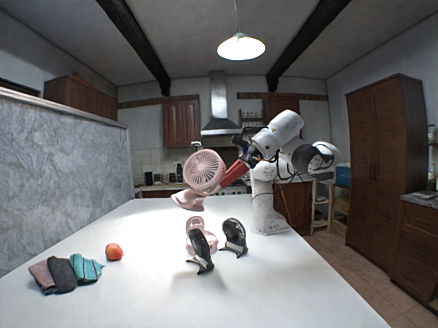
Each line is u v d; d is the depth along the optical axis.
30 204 0.672
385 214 1.502
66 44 1.488
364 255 1.808
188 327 0.396
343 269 1.705
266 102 2.890
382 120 1.504
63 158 0.954
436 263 0.748
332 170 0.873
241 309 0.458
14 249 0.524
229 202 1.690
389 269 1.251
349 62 2.268
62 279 0.475
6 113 0.528
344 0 0.945
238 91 3.110
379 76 1.786
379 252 1.522
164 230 1.098
